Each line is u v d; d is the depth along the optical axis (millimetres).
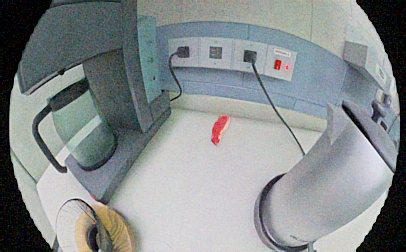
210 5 242
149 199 194
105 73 199
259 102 392
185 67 382
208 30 294
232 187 223
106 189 160
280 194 138
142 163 262
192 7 253
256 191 212
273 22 228
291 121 377
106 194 158
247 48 266
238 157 285
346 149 52
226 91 401
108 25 106
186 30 304
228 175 246
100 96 245
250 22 250
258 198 186
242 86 376
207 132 358
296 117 362
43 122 174
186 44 295
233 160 278
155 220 163
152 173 243
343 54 175
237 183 230
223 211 184
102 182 163
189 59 321
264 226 143
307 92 315
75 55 77
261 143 322
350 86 219
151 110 292
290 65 256
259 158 280
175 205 191
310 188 85
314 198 75
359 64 114
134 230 139
